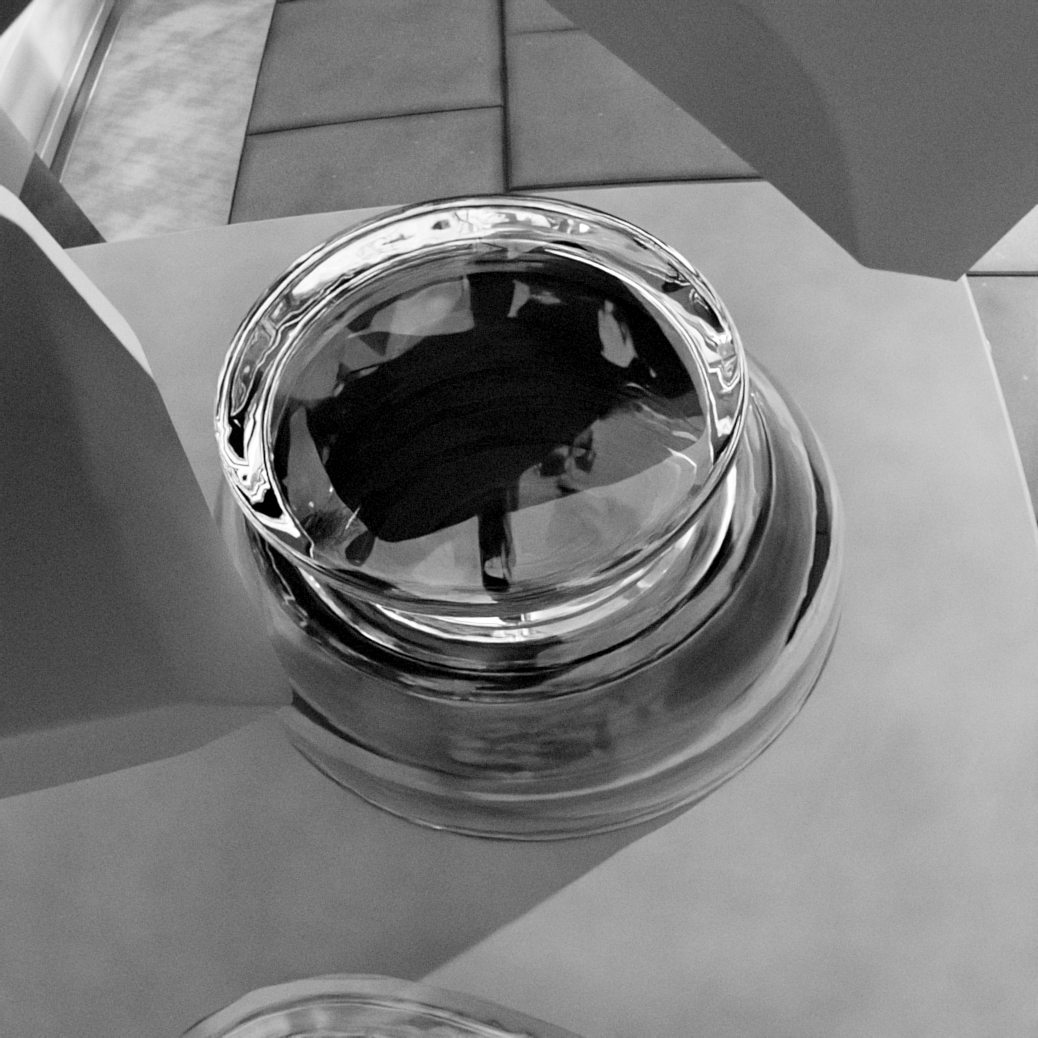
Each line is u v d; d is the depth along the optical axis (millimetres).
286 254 216
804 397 190
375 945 158
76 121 1457
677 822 162
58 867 168
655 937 155
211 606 84
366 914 161
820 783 162
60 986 159
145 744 73
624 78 1369
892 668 169
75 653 60
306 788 170
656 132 1319
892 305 197
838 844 158
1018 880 152
